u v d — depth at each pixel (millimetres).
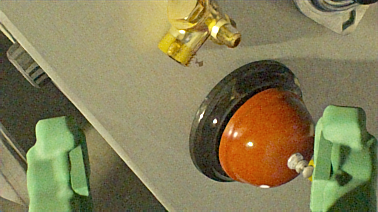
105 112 396
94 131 1451
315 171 264
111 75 385
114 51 379
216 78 433
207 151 443
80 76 374
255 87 436
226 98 433
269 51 448
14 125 1333
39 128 284
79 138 288
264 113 425
